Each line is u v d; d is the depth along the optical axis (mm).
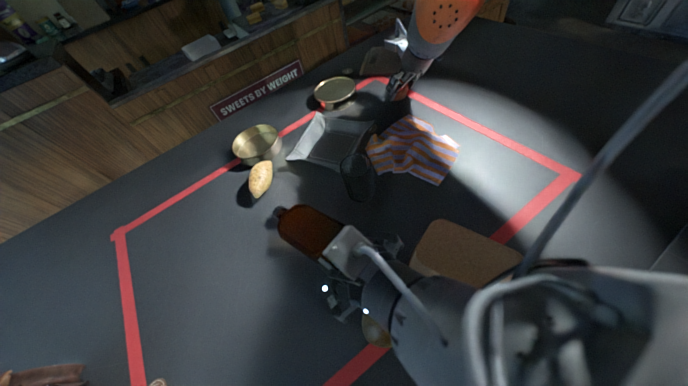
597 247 421
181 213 637
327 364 396
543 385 132
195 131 964
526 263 186
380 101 750
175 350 449
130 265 574
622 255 408
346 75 866
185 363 434
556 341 142
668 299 85
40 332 518
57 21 2007
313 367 397
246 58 914
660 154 495
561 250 428
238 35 1160
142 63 2168
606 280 131
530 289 181
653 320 90
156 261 567
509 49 782
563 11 2410
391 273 199
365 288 276
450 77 755
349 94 739
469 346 95
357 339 408
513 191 507
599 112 580
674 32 1869
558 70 687
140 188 722
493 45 810
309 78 899
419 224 503
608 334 137
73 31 1893
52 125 726
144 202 685
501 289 130
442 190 538
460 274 364
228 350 434
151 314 497
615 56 677
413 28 517
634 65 645
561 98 626
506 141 581
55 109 710
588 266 162
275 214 548
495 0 1509
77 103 728
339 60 934
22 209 806
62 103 710
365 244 258
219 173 697
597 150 525
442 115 668
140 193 710
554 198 483
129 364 450
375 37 986
